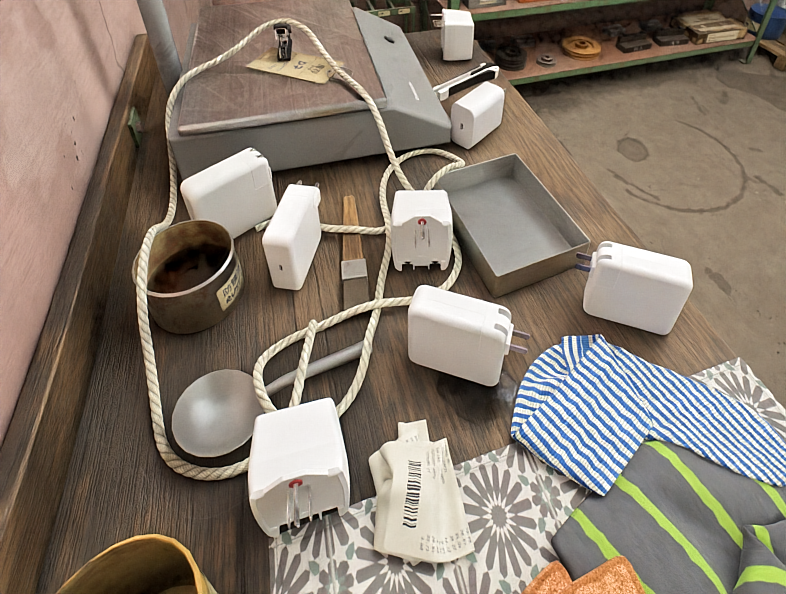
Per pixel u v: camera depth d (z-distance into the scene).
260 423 0.338
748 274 1.566
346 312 0.468
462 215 0.588
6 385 0.351
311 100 0.588
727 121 2.230
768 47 2.653
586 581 0.316
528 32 2.572
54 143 0.474
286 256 0.467
